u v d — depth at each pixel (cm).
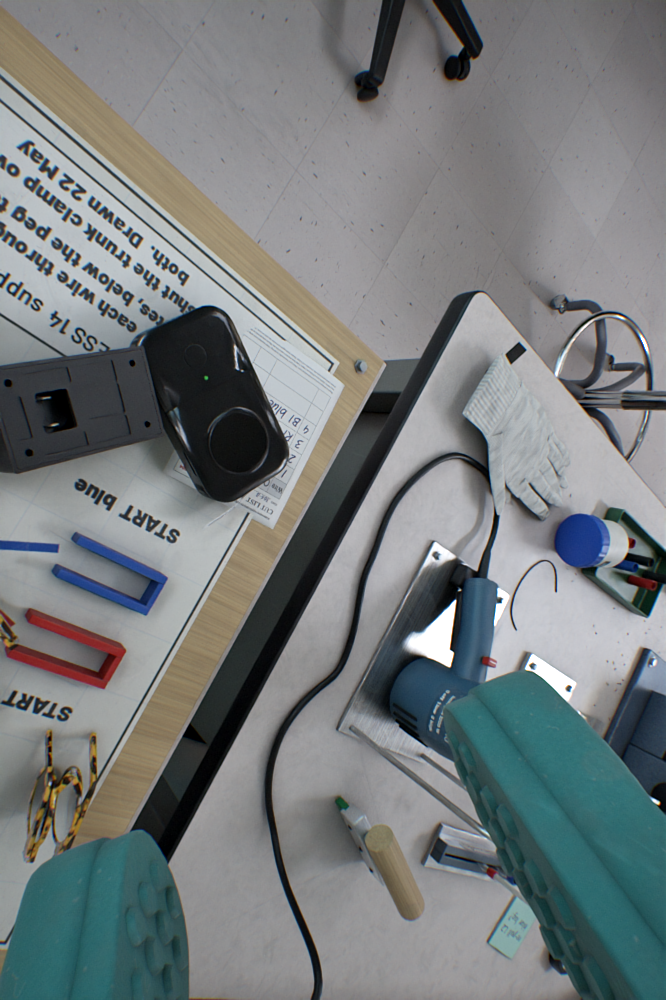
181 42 118.7
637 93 194.2
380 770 66.8
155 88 117.6
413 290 159.1
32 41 36.7
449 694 59.0
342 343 52.1
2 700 42.0
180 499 46.5
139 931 5.4
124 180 40.7
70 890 5.6
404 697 62.4
